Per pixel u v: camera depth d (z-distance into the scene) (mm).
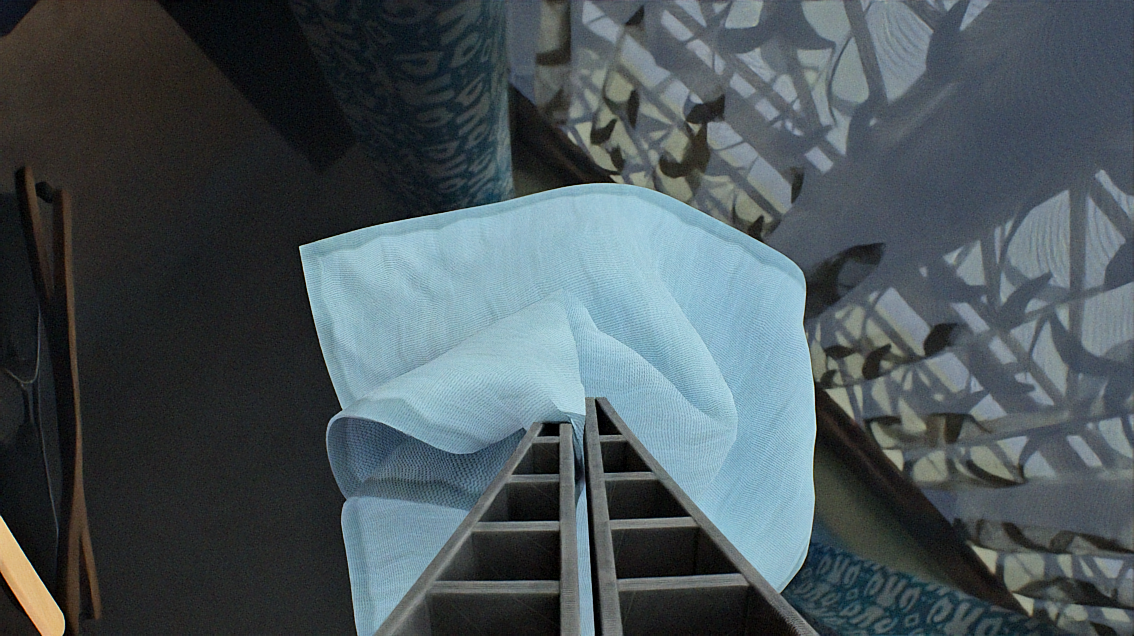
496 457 147
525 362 129
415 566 168
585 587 156
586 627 157
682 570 94
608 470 119
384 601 166
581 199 186
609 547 88
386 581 167
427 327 172
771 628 76
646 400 151
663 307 165
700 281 188
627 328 164
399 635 74
